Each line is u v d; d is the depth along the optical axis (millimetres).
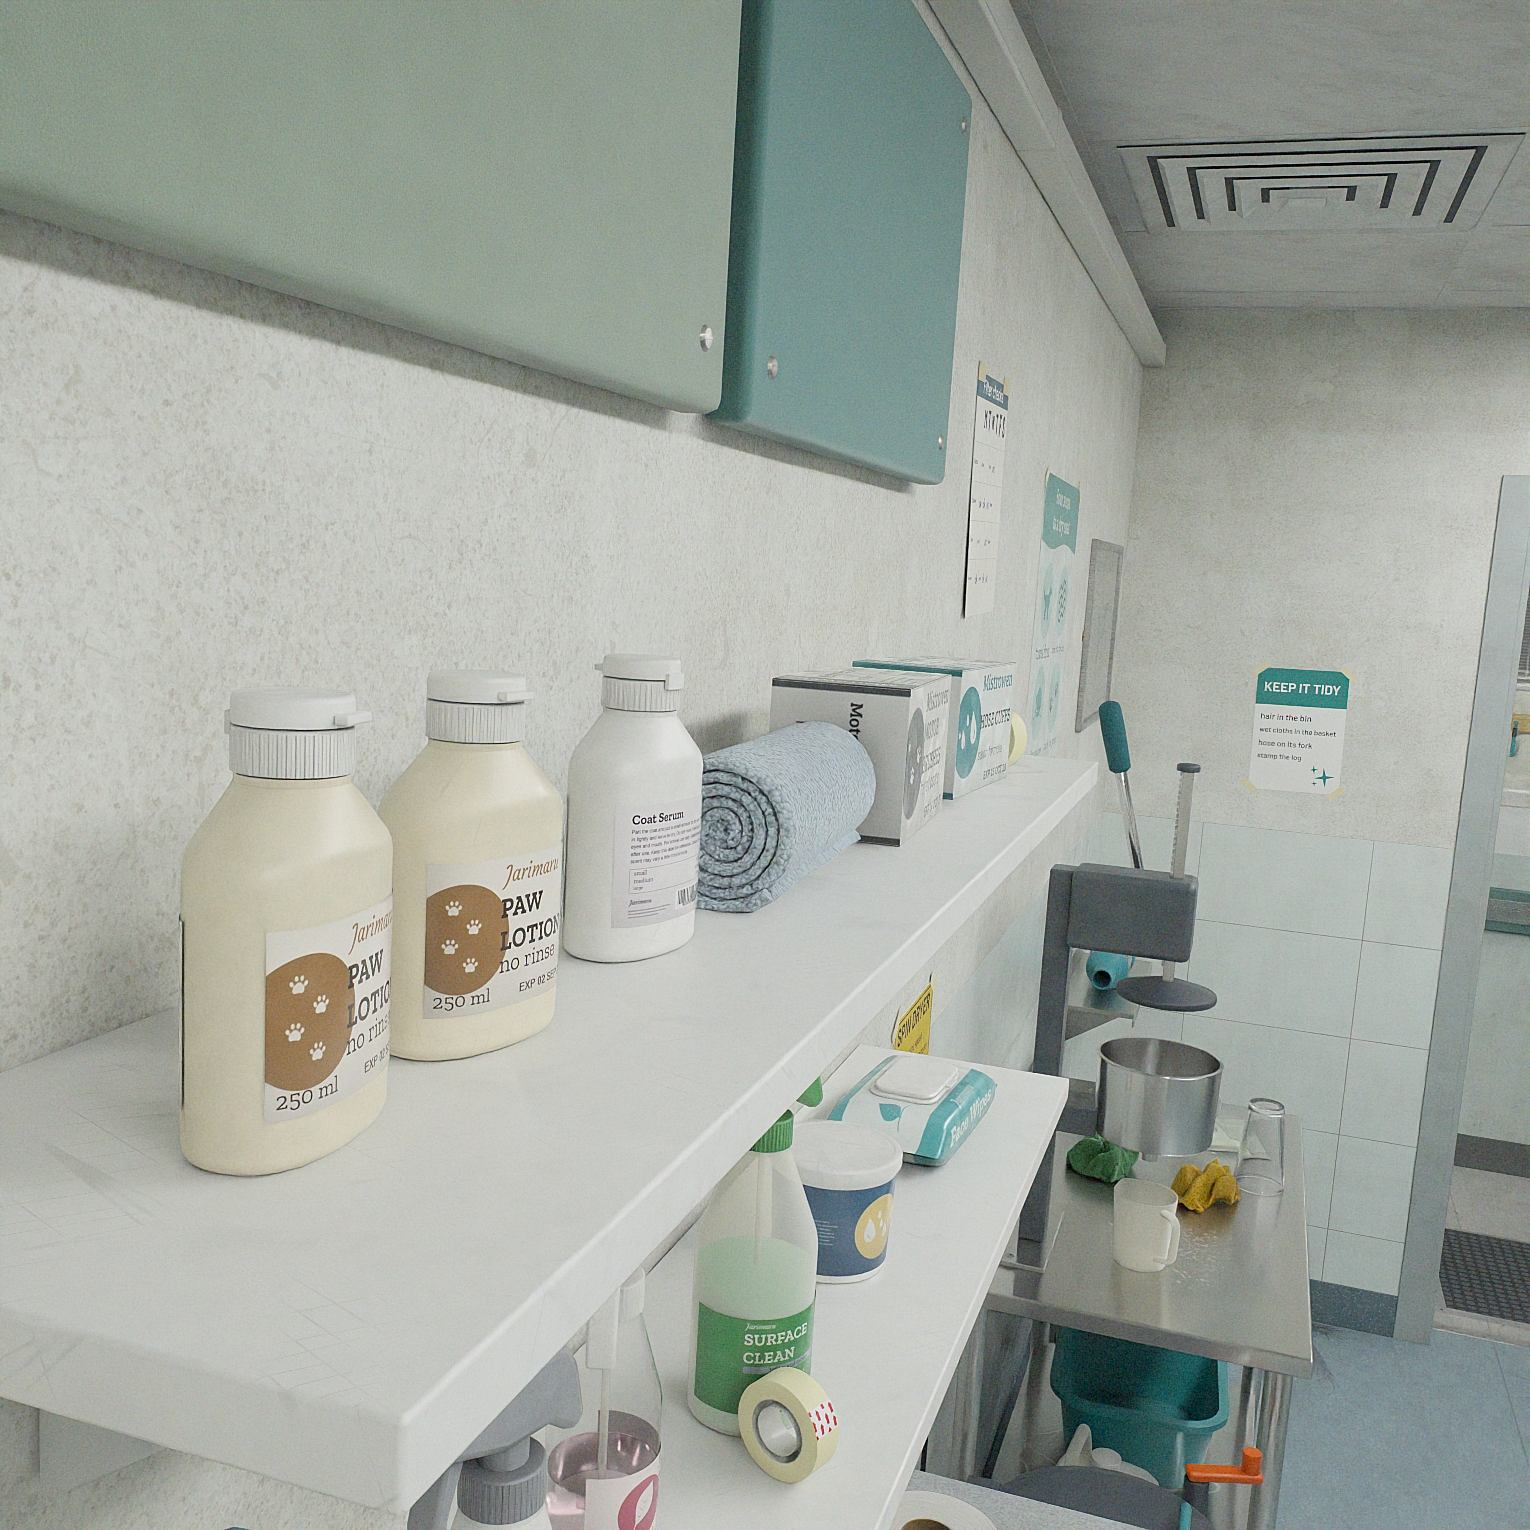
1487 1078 4771
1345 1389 3428
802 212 1000
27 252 443
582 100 690
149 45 434
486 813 485
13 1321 322
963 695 1121
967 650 1878
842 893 783
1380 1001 3601
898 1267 1048
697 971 619
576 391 789
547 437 764
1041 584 2399
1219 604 3616
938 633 1705
